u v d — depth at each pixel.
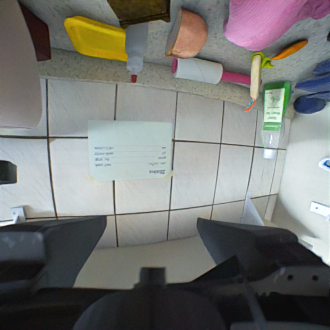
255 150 0.519
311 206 0.483
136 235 0.434
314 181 0.481
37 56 0.215
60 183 0.340
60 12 0.191
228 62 0.300
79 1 0.174
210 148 0.455
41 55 0.212
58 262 0.071
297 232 0.529
